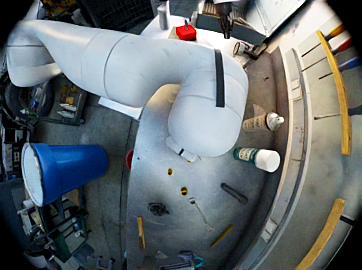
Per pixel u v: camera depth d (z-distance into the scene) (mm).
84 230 1156
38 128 1445
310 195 181
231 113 66
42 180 379
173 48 64
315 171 191
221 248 411
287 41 317
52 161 514
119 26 1298
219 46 462
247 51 307
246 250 321
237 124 70
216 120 63
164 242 423
